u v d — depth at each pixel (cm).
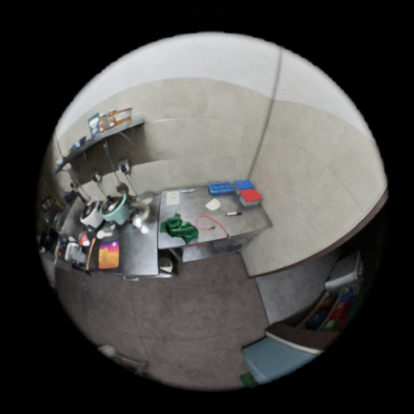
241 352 45.4
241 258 140.1
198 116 49.0
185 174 84.1
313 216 40.8
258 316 84.3
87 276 66.2
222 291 109.2
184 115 46.3
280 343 32.0
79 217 46.2
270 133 58.3
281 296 100.2
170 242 61.3
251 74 23.3
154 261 54.5
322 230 34.7
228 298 103.3
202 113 47.8
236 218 78.5
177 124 50.1
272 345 34.9
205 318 83.8
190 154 70.9
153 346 39.4
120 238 58.4
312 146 31.3
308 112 22.0
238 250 136.4
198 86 31.3
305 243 46.4
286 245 63.1
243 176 100.9
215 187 96.0
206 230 69.7
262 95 37.2
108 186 63.6
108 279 83.8
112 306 59.1
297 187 50.0
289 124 39.2
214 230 70.3
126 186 48.7
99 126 20.3
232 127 59.4
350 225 17.3
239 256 141.9
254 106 45.7
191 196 88.3
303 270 123.8
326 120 14.9
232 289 111.4
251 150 77.9
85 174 41.5
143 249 57.8
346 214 19.8
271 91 33.1
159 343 46.2
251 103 43.7
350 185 15.8
